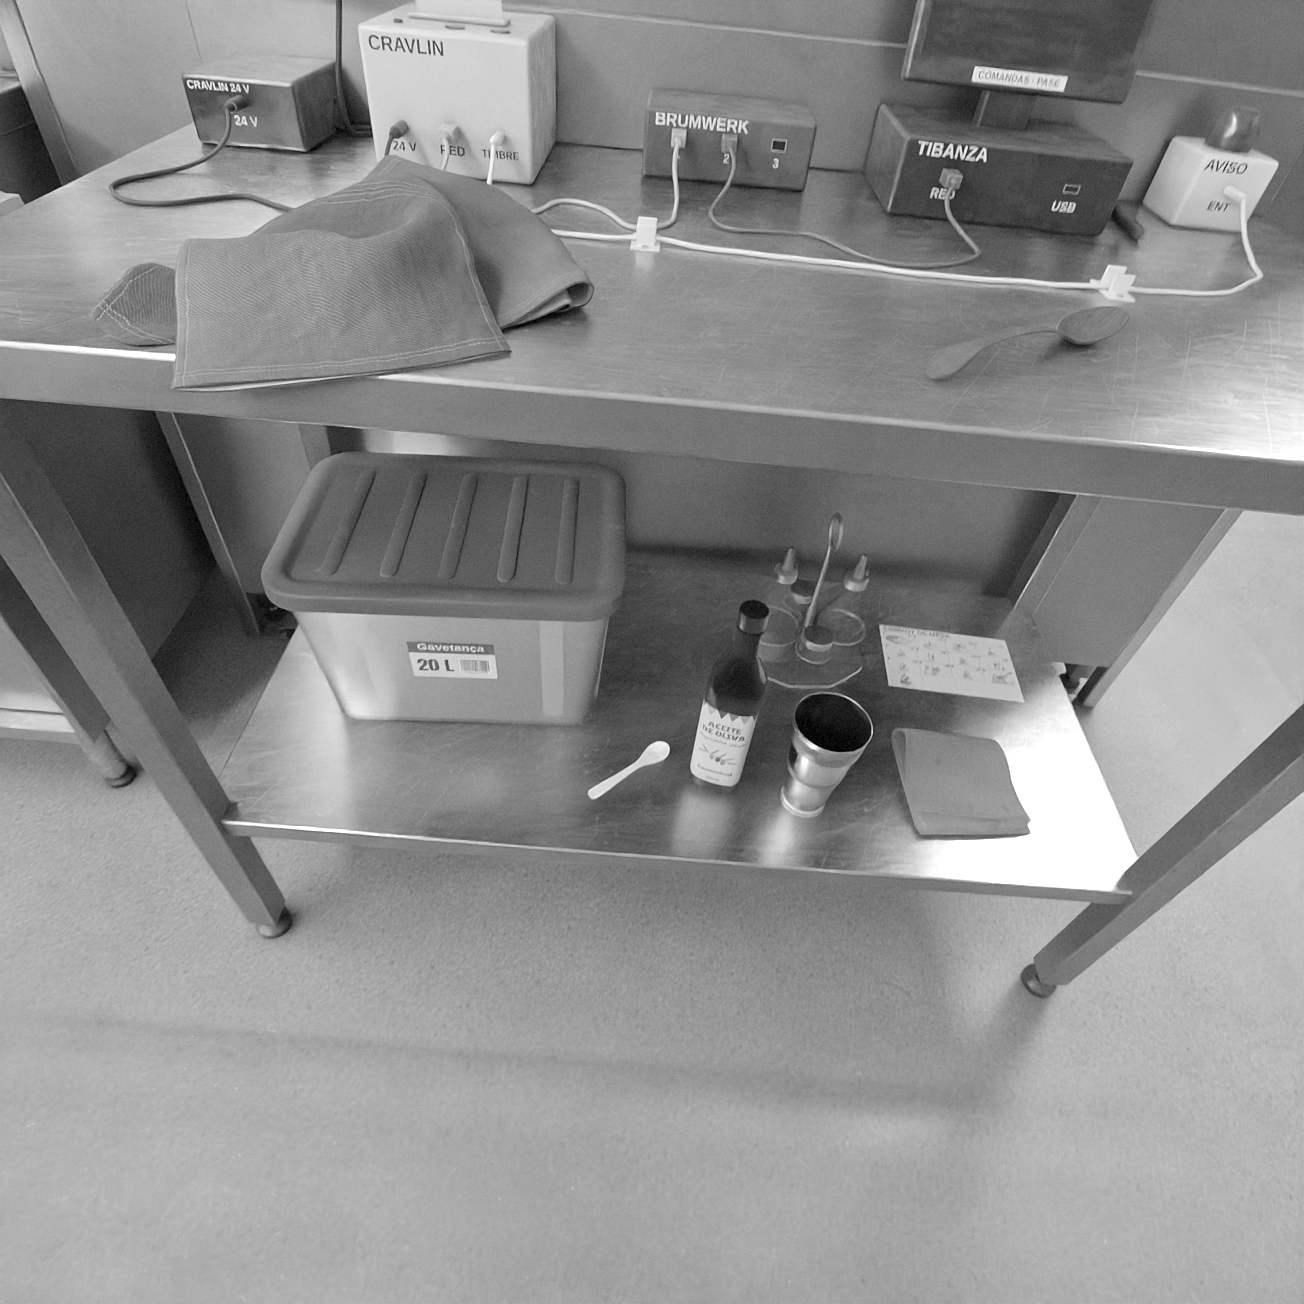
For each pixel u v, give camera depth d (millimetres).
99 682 708
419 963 1097
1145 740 1499
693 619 1203
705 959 1133
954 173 719
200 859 1180
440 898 1167
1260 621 1787
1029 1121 1013
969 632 1231
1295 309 666
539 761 994
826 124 839
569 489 995
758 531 1273
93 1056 982
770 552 1304
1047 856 952
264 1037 1013
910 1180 956
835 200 785
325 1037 1019
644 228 630
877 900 1219
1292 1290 903
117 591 1155
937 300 610
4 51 904
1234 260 753
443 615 844
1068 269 690
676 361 497
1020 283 651
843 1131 989
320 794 935
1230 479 481
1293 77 806
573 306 542
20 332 461
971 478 490
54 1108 939
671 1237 898
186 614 1539
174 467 1267
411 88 687
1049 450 473
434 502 958
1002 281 648
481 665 934
